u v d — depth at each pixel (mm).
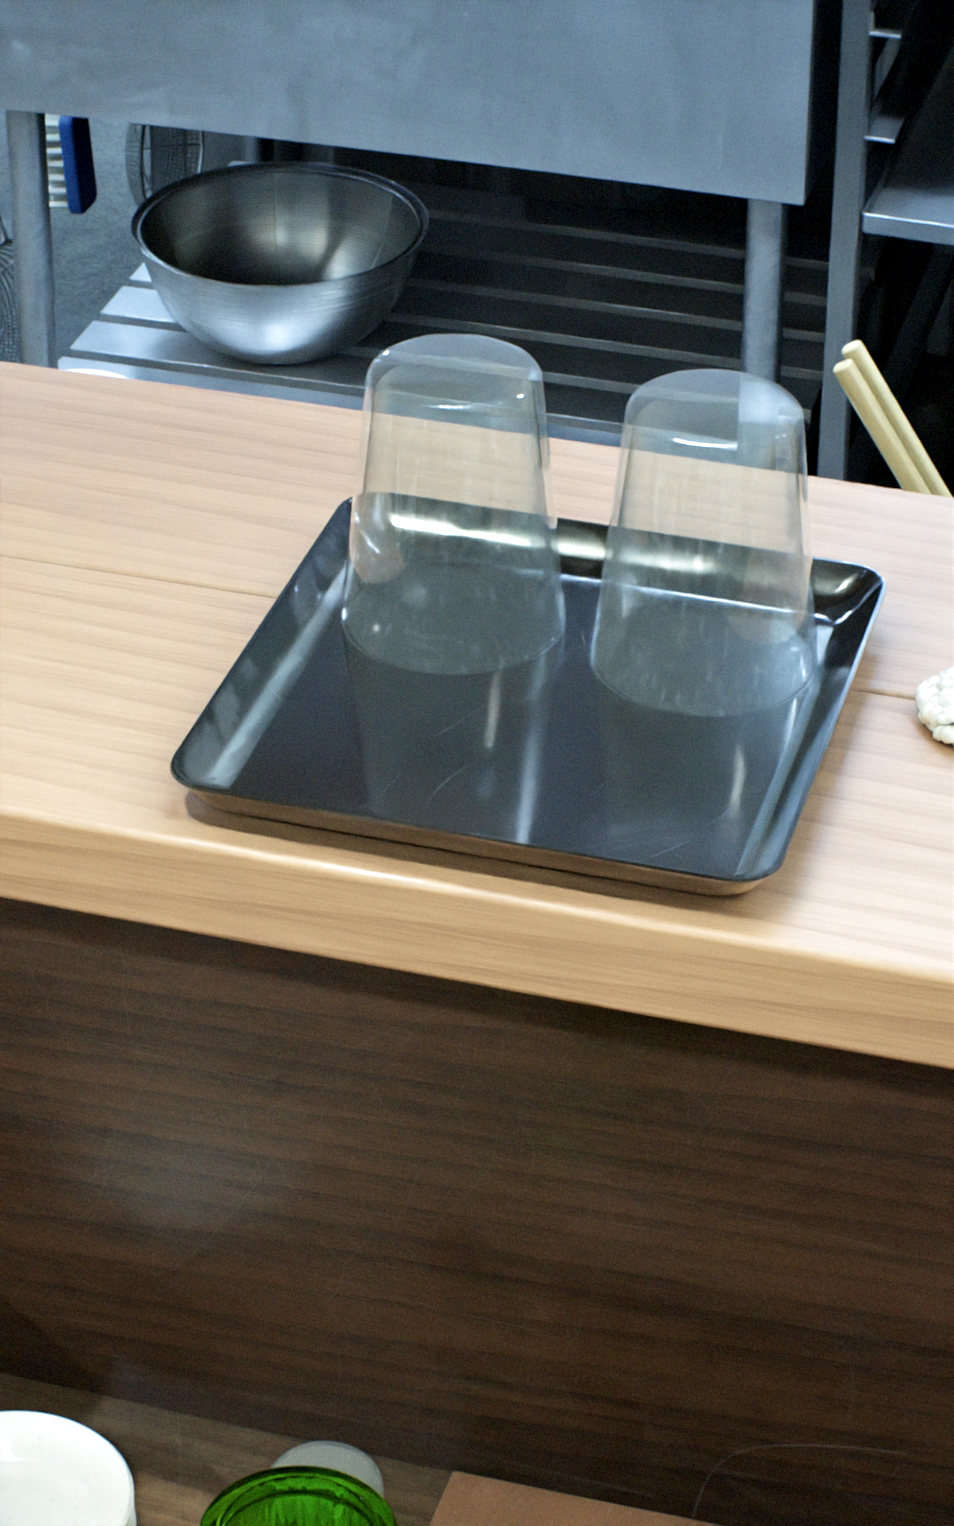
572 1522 1233
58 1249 1338
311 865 1040
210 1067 1266
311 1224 1294
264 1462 1346
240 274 3707
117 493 1220
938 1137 1191
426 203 3920
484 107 3184
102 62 3268
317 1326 1321
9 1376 1384
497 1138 1246
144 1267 1330
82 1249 1335
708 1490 1310
